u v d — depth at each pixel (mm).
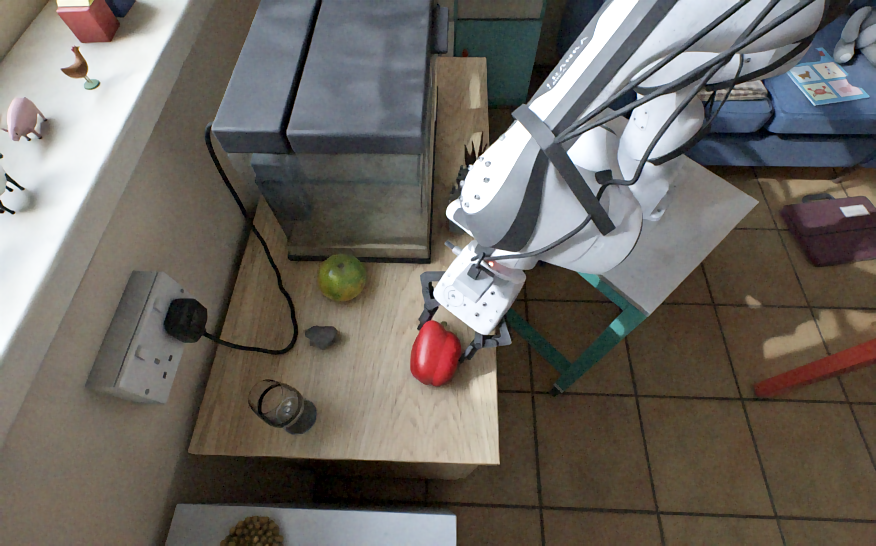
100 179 438
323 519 569
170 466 600
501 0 1605
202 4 607
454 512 1248
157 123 556
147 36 542
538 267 1625
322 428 613
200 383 669
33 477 399
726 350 1462
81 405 450
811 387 1397
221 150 713
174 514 575
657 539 1208
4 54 531
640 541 1206
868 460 1293
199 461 672
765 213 1723
